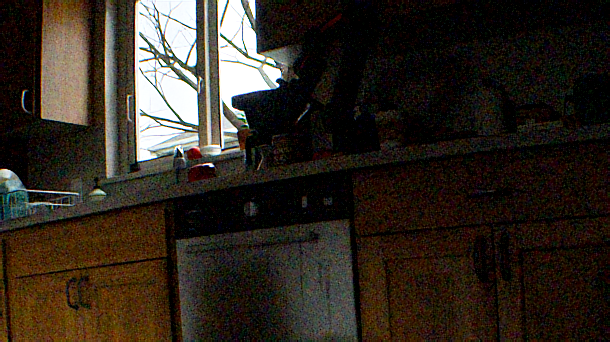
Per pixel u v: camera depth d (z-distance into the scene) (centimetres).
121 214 241.7
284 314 215.3
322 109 221.8
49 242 255.7
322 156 219.6
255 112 246.3
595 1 209.4
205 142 308.7
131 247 238.0
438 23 228.3
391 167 199.1
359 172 203.2
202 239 225.9
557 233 179.8
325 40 210.0
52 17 298.3
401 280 198.5
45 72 296.9
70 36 308.5
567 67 233.9
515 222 186.1
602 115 195.2
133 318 240.0
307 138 260.8
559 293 180.9
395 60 259.5
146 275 236.0
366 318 203.6
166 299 233.1
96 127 323.8
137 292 238.7
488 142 182.9
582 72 232.0
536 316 184.1
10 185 300.9
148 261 235.3
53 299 257.3
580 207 176.8
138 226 236.1
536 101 239.5
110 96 323.4
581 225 177.1
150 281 235.9
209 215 223.6
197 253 227.1
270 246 215.5
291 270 213.1
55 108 303.1
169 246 232.9
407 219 196.2
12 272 266.3
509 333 187.0
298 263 212.0
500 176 184.6
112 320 244.3
